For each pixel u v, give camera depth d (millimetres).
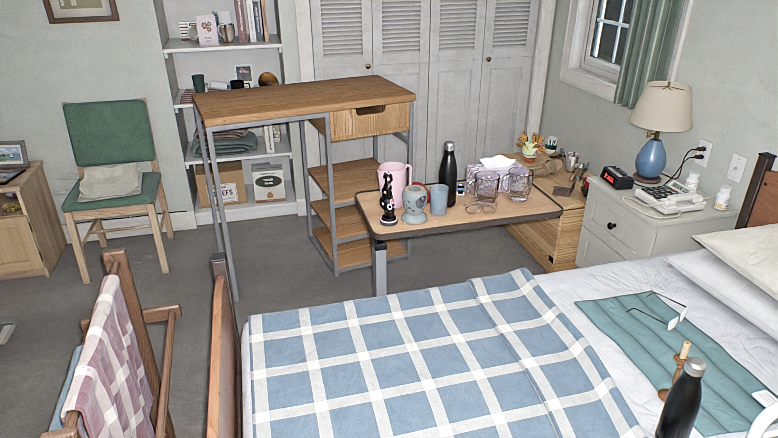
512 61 3599
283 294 2850
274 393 1449
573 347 1579
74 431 955
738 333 1681
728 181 2352
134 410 1383
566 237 2861
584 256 2760
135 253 3232
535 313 1744
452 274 3015
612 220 2505
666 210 2242
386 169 2103
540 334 1655
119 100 2959
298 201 3618
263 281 2960
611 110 3060
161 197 3222
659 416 1384
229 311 1677
